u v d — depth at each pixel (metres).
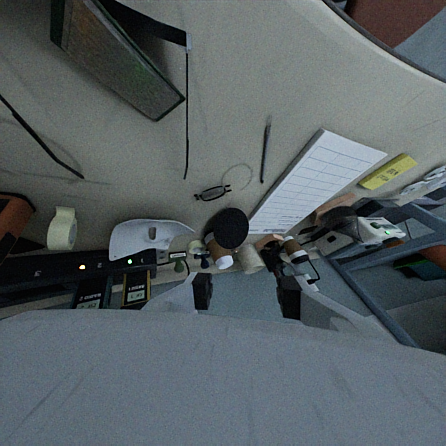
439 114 0.327
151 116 0.181
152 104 0.164
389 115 0.292
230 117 0.212
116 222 0.310
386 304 0.873
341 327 0.058
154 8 0.143
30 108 0.169
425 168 0.470
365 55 0.212
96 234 0.323
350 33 0.193
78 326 0.057
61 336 0.054
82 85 0.162
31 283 0.304
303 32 0.178
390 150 0.366
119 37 0.120
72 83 0.161
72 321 0.060
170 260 0.466
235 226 0.347
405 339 0.735
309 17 0.172
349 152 0.313
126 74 0.140
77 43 0.128
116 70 0.139
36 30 0.142
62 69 0.155
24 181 0.217
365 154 0.331
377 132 0.313
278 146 0.270
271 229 0.500
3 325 0.064
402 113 0.297
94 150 0.203
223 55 0.169
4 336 0.059
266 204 0.377
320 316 0.072
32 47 0.146
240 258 0.572
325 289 0.797
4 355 0.052
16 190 0.225
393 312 0.853
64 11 0.117
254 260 0.540
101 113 0.178
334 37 0.189
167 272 0.565
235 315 0.569
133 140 0.204
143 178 0.248
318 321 0.073
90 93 0.167
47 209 0.254
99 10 0.111
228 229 0.351
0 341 0.057
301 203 0.418
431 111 0.315
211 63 0.170
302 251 0.574
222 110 0.203
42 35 0.143
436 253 0.732
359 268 0.949
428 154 0.420
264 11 0.160
